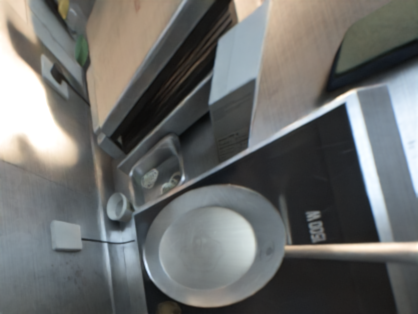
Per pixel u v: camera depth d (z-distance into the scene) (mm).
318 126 176
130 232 539
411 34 164
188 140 372
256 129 280
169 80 295
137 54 240
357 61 188
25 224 323
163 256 334
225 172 245
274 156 204
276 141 201
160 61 232
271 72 262
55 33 477
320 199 178
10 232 299
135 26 239
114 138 358
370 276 158
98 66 315
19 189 324
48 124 406
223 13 225
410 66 179
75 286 399
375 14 178
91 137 528
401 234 149
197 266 281
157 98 315
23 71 371
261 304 222
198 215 274
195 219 279
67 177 430
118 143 406
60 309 357
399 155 154
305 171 185
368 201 156
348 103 163
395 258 119
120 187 564
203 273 274
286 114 252
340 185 167
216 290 257
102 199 517
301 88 239
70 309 377
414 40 164
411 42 166
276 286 210
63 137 440
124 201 455
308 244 187
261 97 273
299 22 237
